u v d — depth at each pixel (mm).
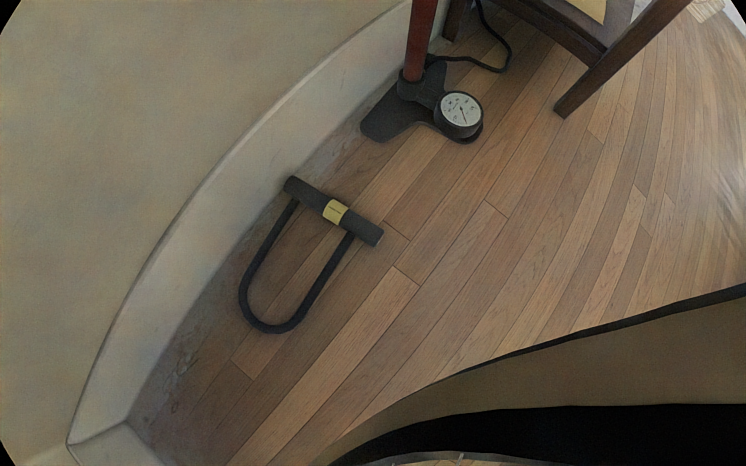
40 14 50
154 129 181
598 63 308
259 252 396
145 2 102
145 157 190
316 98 337
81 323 199
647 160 452
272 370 385
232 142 284
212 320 396
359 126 451
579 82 366
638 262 413
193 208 278
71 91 97
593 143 454
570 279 409
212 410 369
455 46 488
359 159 441
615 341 58
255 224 422
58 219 133
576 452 51
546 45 499
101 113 128
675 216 430
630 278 408
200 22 149
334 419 372
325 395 379
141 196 210
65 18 65
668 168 451
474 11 512
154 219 243
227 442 360
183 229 281
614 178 442
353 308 402
